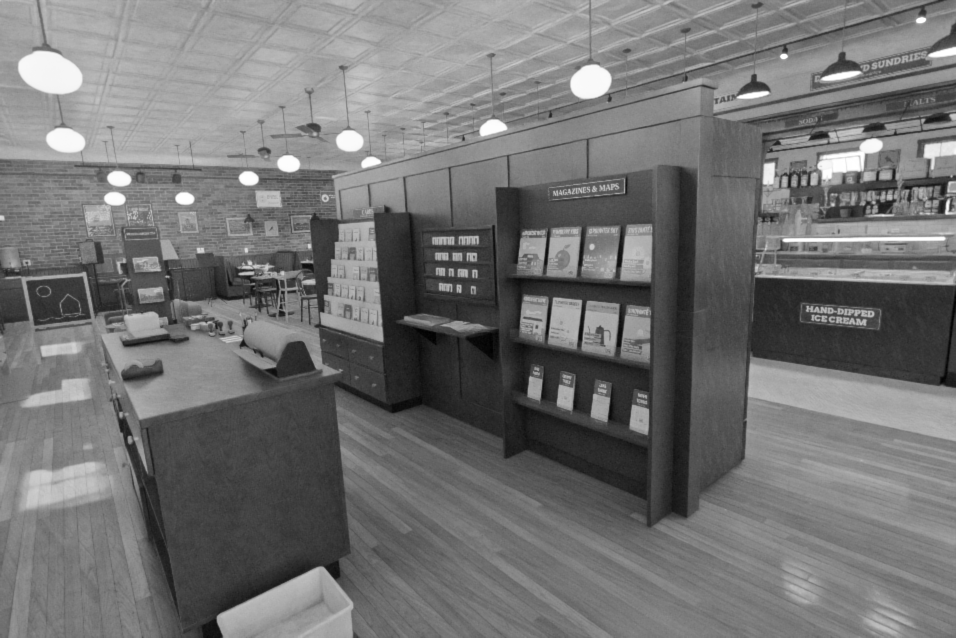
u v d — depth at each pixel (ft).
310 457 6.564
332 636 5.792
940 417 11.462
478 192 10.918
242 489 6.052
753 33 19.490
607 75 13.934
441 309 12.682
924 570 6.688
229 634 5.933
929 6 17.727
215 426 5.779
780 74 23.221
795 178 22.999
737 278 8.740
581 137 8.584
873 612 6.036
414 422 12.722
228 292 39.918
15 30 15.988
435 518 8.451
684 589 6.561
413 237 13.186
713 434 8.808
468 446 11.170
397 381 13.415
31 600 6.960
